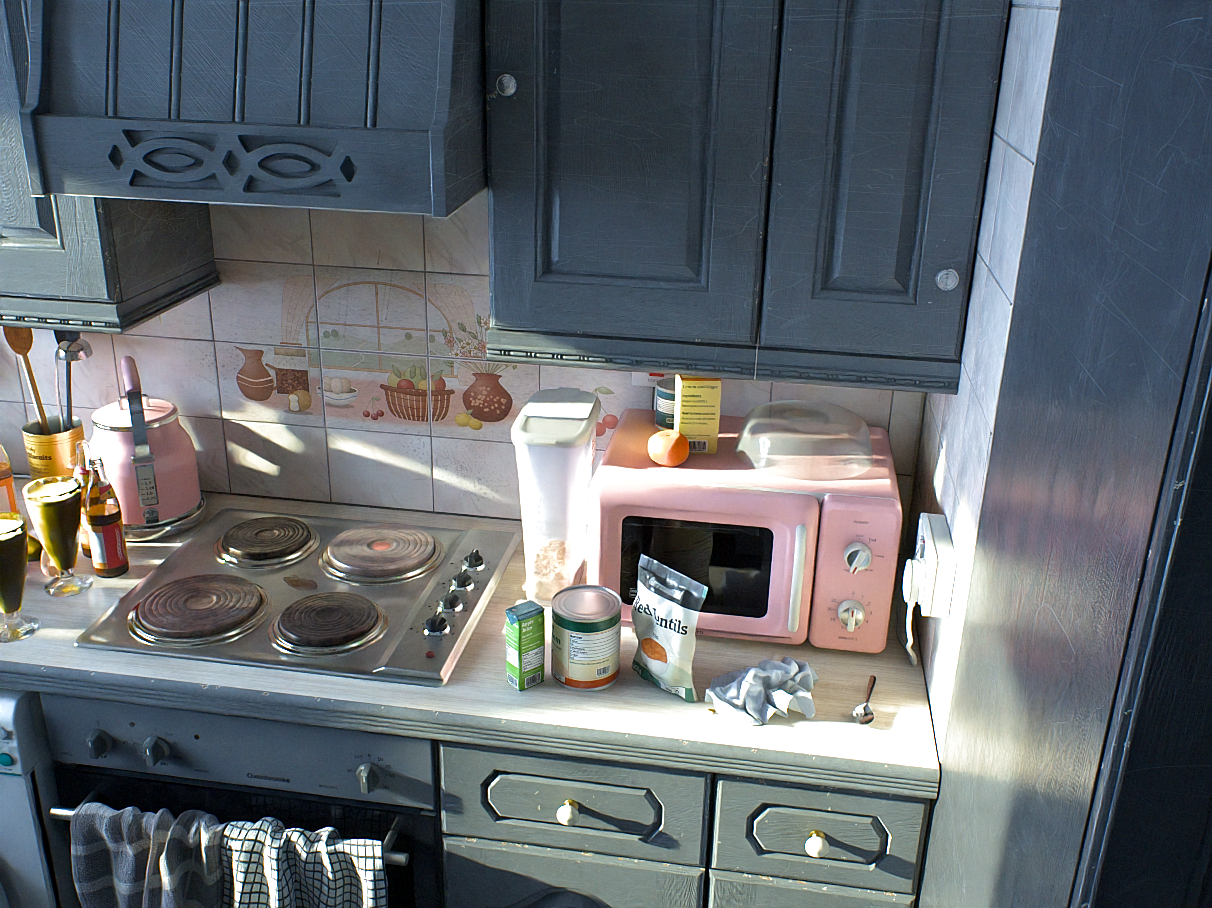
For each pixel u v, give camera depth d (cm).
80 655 168.9
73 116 149.7
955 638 145.4
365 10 145.1
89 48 150.8
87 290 175.3
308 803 168.5
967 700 135.0
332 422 213.1
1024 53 131.2
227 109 148.8
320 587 188.8
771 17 146.0
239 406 214.9
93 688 165.1
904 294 156.7
